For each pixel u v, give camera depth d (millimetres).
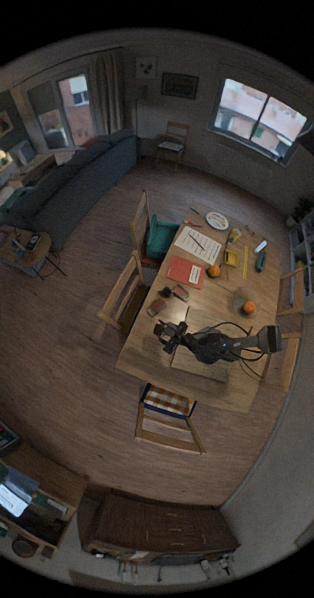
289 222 2015
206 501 1115
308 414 991
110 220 1960
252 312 862
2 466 606
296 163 1169
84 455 1304
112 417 1436
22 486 568
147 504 1024
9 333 1594
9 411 1364
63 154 2559
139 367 852
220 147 1656
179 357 851
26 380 1479
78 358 1566
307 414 1005
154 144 2129
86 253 1838
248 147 1442
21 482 586
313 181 1205
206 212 1113
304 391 1220
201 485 1205
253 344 487
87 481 1130
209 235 1056
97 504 1053
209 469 1270
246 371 849
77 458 1287
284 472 775
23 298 1698
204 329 878
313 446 683
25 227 1482
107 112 1443
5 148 1742
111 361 1570
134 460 1314
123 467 1285
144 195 982
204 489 1183
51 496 586
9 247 1373
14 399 1411
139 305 1110
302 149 882
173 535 571
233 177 2094
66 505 572
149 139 2041
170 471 1277
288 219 2011
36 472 899
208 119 1292
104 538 437
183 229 1058
